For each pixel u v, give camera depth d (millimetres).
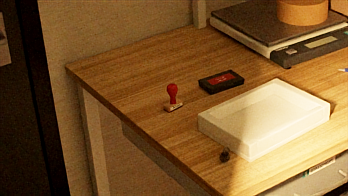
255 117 1540
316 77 1716
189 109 1614
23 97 1860
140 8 1962
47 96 1889
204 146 1470
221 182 1350
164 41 1970
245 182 1345
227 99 1645
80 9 1852
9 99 1837
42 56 1831
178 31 2028
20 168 1944
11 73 1810
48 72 1861
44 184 2014
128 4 1934
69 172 2047
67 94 1936
